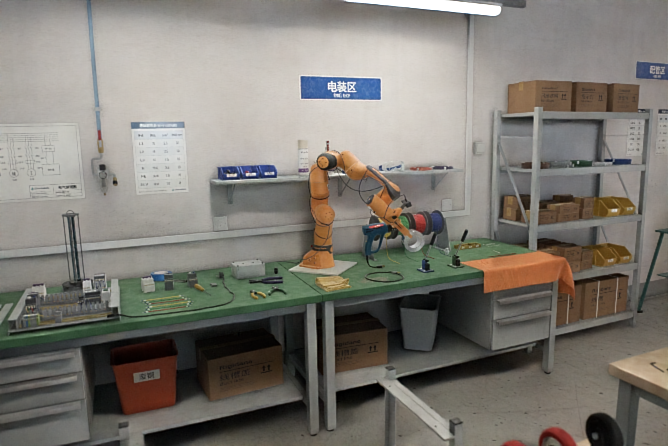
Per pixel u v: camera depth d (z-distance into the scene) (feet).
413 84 11.681
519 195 12.705
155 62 9.480
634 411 5.651
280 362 9.618
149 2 9.290
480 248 11.776
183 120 9.827
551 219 12.062
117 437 8.022
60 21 8.777
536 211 11.638
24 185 8.917
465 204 12.705
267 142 10.539
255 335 10.075
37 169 8.962
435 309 11.786
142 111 9.515
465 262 10.489
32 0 8.567
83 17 8.907
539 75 13.087
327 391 8.936
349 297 8.745
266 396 9.226
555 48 13.171
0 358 6.906
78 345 7.249
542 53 13.025
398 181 11.890
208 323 7.956
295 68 10.545
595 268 12.904
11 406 6.990
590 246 13.748
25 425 7.095
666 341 12.626
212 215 10.310
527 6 12.632
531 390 10.392
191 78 9.773
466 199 12.658
